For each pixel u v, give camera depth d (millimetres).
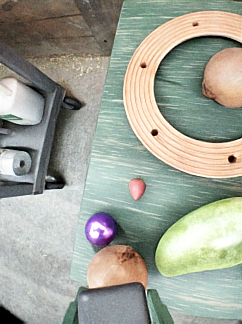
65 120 936
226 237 171
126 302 54
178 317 680
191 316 670
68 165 894
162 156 237
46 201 893
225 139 241
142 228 247
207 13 253
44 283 832
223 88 193
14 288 865
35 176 670
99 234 217
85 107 921
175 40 257
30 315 822
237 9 263
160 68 276
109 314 51
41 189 705
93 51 945
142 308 53
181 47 274
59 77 988
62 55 1008
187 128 254
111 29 730
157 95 271
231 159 229
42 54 1037
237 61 179
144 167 259
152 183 253
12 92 585
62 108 951
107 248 214
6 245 911
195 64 265
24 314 830
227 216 178
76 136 908
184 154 231
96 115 901
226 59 185
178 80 267
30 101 665
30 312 824
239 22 238
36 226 885
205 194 236
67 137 919
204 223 185
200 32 251
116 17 658
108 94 289
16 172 652
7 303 862
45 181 754
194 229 188
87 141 891
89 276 190
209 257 176
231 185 230
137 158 263
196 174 223
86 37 834
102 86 918
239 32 238
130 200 256
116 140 274
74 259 261
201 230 183
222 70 187
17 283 865
